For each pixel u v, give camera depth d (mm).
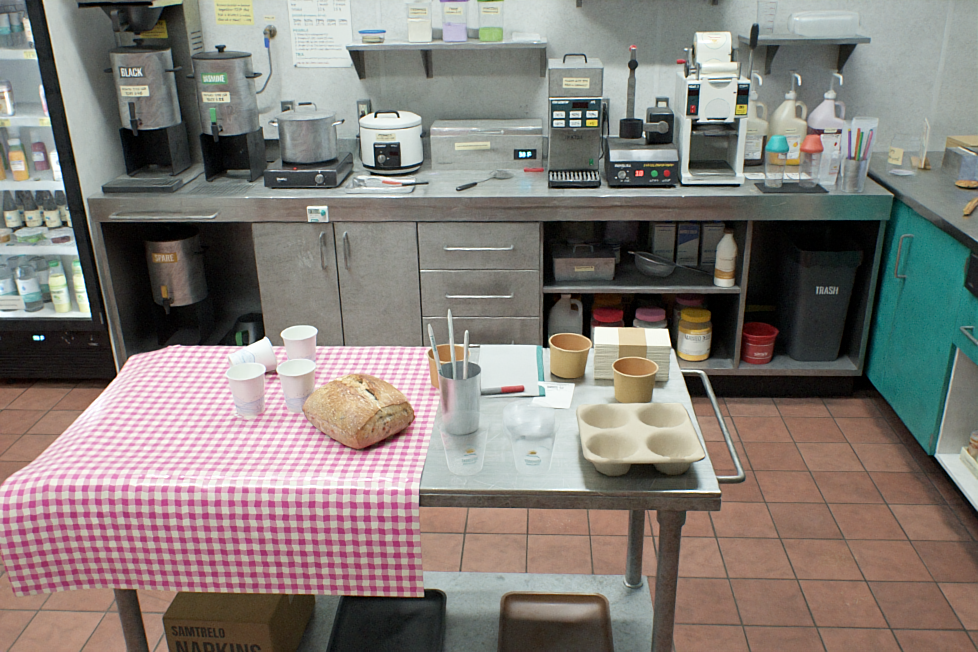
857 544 2849
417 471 1608
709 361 3780
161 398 1907
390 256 3571
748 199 3399
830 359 3751
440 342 3708
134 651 1806
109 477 1609
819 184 3504
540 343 3711
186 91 3825
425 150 4064
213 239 4288
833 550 2822
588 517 3013
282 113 3656
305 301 3667
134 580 1653
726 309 3851
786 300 3805
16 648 2482
